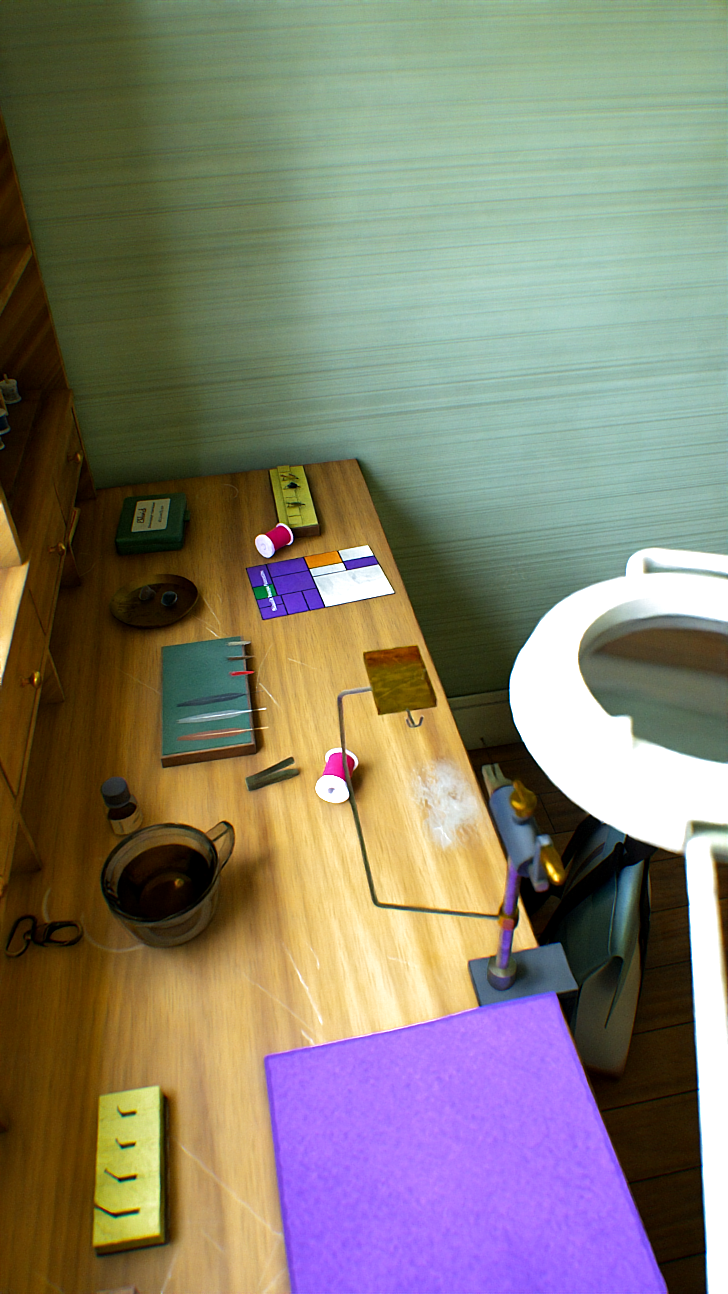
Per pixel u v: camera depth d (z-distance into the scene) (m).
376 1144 0.603
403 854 0.804
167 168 1.148
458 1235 0.555
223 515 1.309
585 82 1.168
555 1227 0.556
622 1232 0.552
